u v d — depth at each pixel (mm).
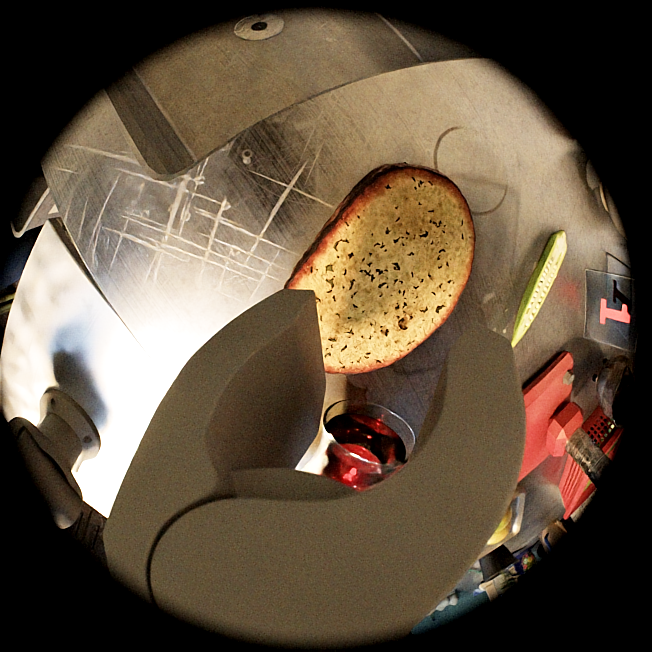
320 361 133
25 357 215
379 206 144
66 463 200
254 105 285
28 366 219
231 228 158
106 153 124
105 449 273
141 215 146
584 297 212
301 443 126
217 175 145
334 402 209
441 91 134
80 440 240
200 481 51
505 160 156
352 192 145
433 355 206
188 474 52
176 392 68
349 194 153
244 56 248
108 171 129
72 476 202
